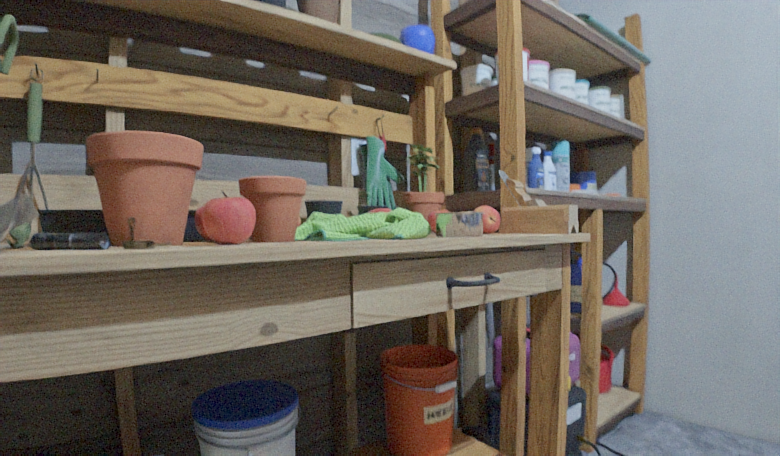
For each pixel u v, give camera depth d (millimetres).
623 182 1887
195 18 905
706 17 1543
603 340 1981
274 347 1189
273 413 810
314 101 1139
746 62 1440
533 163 1359
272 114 1066
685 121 1652
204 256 433
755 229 1456
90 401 899
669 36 1675
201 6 854
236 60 1108
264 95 1051
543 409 983
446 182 1395
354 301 591
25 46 798
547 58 1713
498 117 1538
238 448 772
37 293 367
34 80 741
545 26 1422
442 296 699
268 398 887
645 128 1736
